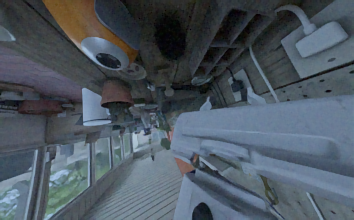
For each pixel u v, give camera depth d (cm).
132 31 11.8
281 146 6.8
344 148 5.3
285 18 19.6
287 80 20.5
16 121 139.3
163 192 199.5
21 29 12.7
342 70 15.7
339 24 14.1
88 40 9.6
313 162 5.3
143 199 195.1
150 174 296.0
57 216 164.1
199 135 12.0
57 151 182.0
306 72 17.6
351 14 13.9
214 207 5.1
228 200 5.7
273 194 26.8
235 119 10.0
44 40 14.0
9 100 127.0
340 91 16.1
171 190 199.4
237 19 14.7
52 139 170.6
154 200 185.1
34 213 143.6
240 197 5.8
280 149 6.7
